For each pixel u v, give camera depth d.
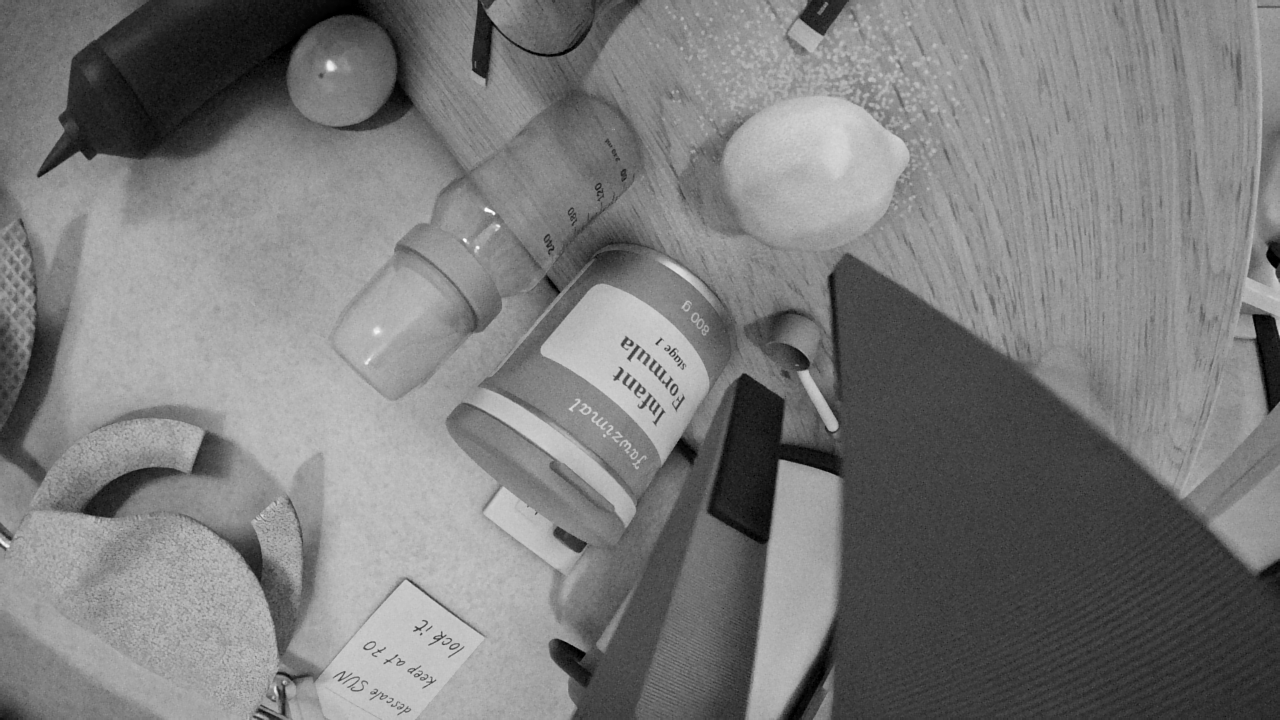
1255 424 0.530
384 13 0.276
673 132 0.245
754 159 0.170
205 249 0.268
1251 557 0.224
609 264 0.331
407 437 0.381
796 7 0.161
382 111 0.342
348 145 0.329
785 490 0.387
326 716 0.327
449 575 0.409
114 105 0.157
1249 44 0.066
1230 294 0.121
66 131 0.149
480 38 0.249
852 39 0.159
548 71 0.254
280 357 0.312
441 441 0.401
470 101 0.309
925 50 0.146
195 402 0.271
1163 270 0.139
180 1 0.166
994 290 0.204
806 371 0.309
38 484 0.187
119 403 0.232
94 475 0.206
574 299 0.319
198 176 0.257
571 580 0.497
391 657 0.370
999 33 0.125
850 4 0.149
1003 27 0.123
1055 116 0.133
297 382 0.321
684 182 0.269
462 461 0.415
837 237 0.178
